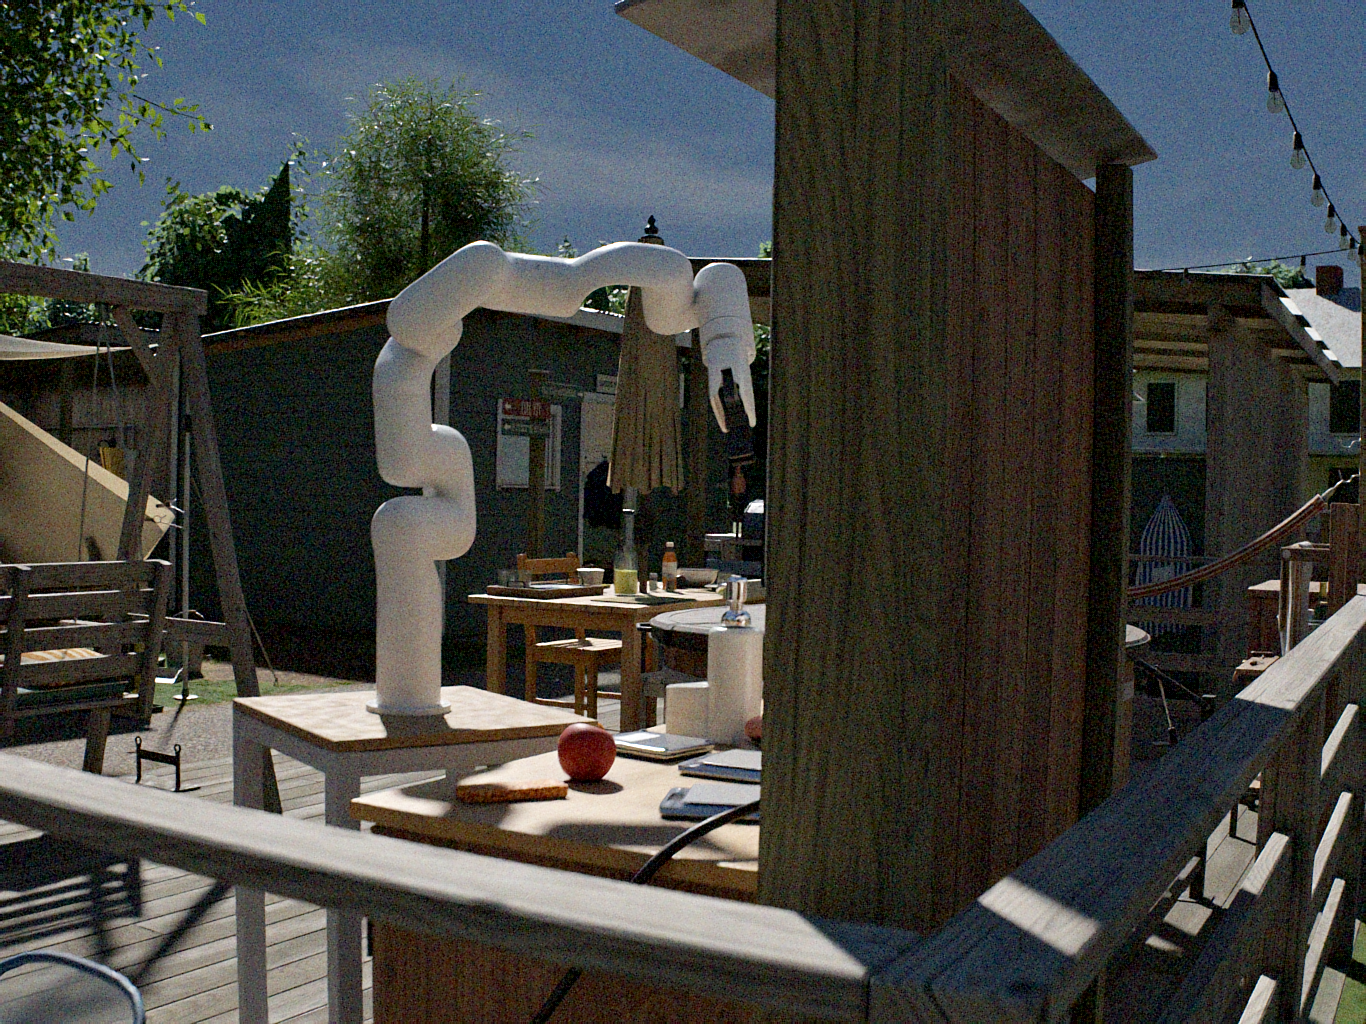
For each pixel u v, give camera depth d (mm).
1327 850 2917
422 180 29434
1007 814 1772
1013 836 1800
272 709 2081
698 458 9701
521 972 1459
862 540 888
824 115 896
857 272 887
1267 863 1929
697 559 9713
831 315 896
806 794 908
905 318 878
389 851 981
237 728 2154
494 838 1454
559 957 840
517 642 11448
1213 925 3961
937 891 1554
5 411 7505
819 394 901
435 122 29215
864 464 887
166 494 14812
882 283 879
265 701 2156
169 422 14776
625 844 1394
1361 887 4311
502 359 12070
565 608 5983
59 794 1102
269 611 12399
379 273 26981
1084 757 2092
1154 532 8268
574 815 1515
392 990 1547
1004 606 1721
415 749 1914
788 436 912
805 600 907
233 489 12607
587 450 15146
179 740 6588
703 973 792
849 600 892
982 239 1614
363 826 5051
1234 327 8366
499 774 1725
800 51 904
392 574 2077
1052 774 1952
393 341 2140
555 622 6115
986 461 1642
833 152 894
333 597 12017
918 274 896
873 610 885
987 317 1634
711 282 2046
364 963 3566
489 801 1561
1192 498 8200
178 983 3317
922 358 905
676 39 1426
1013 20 1506
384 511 2075
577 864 1422
